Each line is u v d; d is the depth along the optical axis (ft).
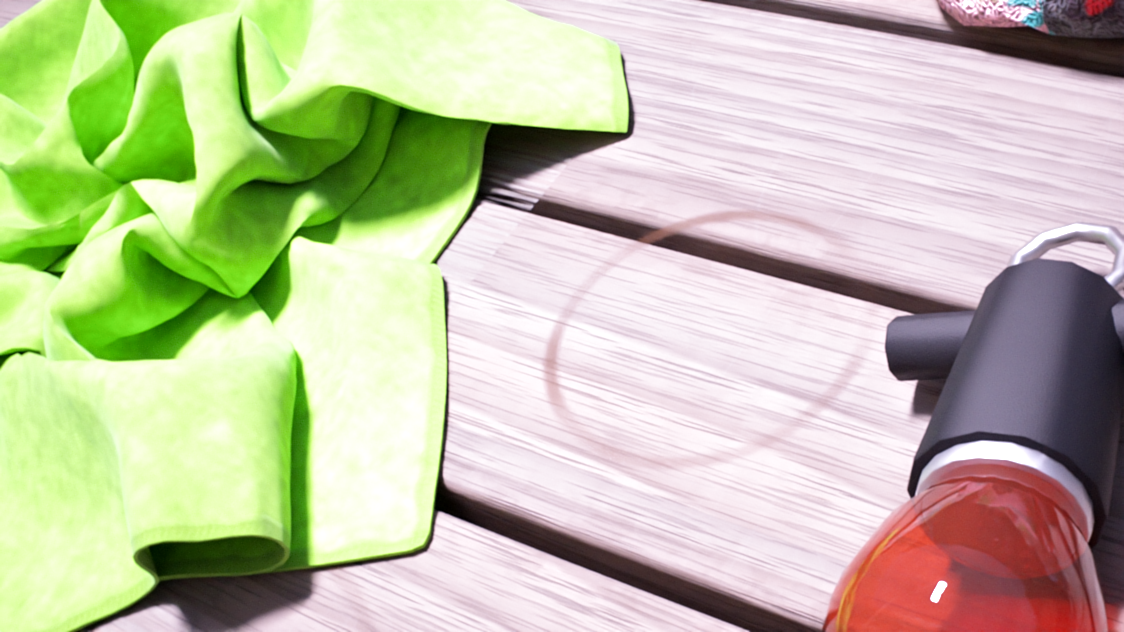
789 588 1.082
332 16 1.367
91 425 1.225
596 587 1.122
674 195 1.338
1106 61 1.319
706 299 1.259
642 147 1.383
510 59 1.417
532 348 1.274
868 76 1.366
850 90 1.361
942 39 1.399
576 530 1.160
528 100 1.384
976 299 1.192
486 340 1.293
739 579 1.097
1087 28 1.272
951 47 1.363
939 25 1.391
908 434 1.133
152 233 1.324
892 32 1.424
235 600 1.197
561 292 1.303
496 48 1.423
